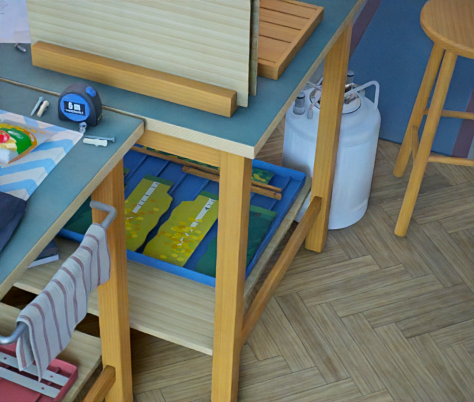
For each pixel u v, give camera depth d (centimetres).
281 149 300.0
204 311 219.4
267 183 252.4
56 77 185.7
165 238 234.9
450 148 302.8
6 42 194.9
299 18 200.5
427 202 283.4
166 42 176.5
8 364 203.5
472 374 234.2
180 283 225.8
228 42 171.1
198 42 173.7
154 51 178.8
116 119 175.9
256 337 241.4
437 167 296.3
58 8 181.4
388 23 360.7
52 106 178.4
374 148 263.6
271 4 204.6
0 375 201.0
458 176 293.4
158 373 231.4
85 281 156.1
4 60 189.8
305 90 268.8
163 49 177.7
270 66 186.4
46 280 224.7
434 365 236.2
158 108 179.0
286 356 237.0
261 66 187.1
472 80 333.5
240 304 202.9
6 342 140.4
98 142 169.4
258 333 242.4
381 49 346.1
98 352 208.9
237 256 191.7
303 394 228.2
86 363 206.4
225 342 207.3
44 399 197.9
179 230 237.3
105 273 163.4
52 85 183.6
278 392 228.4
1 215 151.1
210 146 175.0
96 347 209.9
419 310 250.2
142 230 236.8
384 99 321.9
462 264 263.9
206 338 213.3
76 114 172.8
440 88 244.9
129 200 245.1
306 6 204.7
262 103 181.5
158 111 178.3
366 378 232.5
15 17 202.2
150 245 232.9
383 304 251.5
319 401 226.7
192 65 177.4
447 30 238.2
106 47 182.7
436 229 274.5
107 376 206.3
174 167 257.6
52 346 151.2
